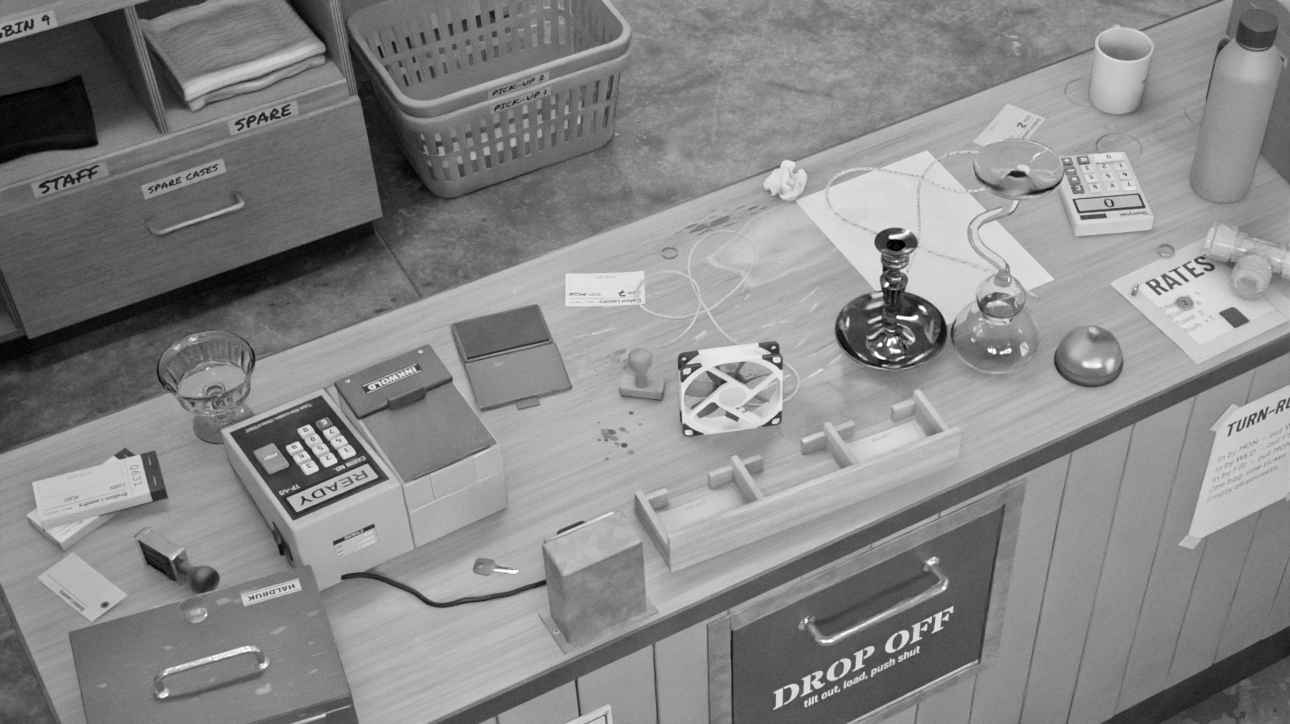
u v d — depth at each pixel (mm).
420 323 2441
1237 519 2795
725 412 2352
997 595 2567
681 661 2276
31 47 3593
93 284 3552
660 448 2312
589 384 2378
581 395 2366
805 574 2290
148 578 2172
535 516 2240
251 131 3518
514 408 2350
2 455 2285
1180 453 2580
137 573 2176
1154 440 2512
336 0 3438
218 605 2045
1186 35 2856
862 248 2545
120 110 3482
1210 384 2431
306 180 3642
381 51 4291
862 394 2375
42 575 2169
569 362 2402
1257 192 2632
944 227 2574
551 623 2136
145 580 2170
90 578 2169
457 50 4081
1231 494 2731
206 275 3671
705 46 4326
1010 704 2821
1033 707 2868
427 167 3904
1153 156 2678
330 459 2145
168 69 3482
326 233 3752
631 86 4229
